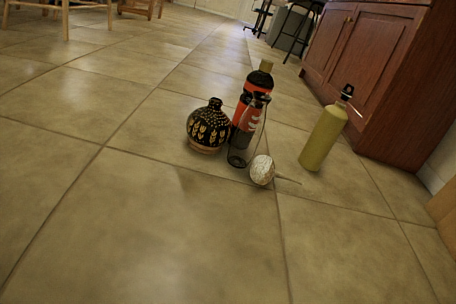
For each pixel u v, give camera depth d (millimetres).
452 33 659
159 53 1355
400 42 777
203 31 2646
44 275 287
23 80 695
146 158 576
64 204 396
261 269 419
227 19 6031
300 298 388
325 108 668
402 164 1026
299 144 886
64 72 826
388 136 945
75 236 357
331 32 1437
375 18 964
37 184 406
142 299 316
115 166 518
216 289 365
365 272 472
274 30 3211
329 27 1483
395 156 1002
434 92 806
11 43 955
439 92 803
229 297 359
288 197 613
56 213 375
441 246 630
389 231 617
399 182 915
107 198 442
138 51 1286
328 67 1390
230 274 395
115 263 347
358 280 449
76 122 600
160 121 728
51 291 274
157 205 470
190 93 972
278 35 2980
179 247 409
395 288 451
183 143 669
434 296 451
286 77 1796
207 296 351
